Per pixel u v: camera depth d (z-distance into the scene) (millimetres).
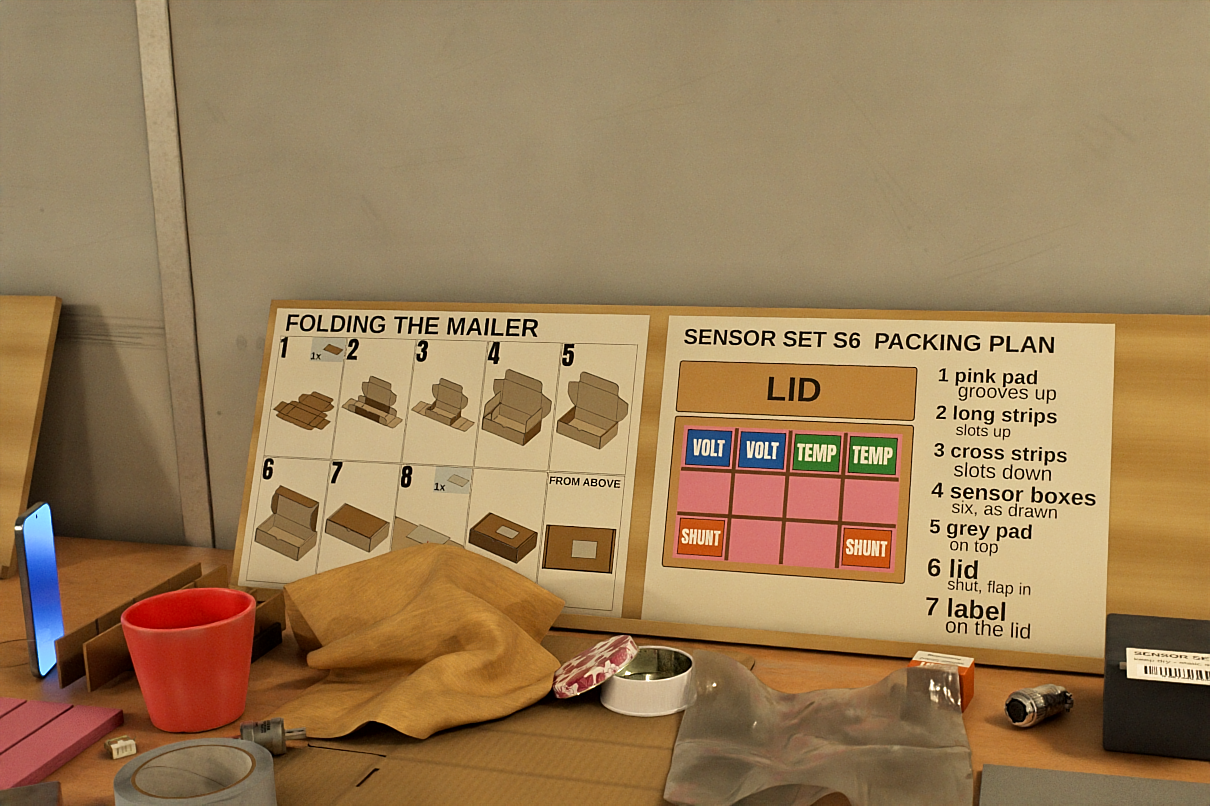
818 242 1471
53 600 1402
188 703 1230
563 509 1483
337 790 1128
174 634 1208
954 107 1406
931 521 1375
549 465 1497
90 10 1671
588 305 1523
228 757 1103
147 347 1737
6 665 1404
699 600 1423
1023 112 1387
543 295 1572
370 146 1599
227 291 1689
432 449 1539
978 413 1383
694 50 1471
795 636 1378
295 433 1590
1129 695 1140
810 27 1432
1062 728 1199
